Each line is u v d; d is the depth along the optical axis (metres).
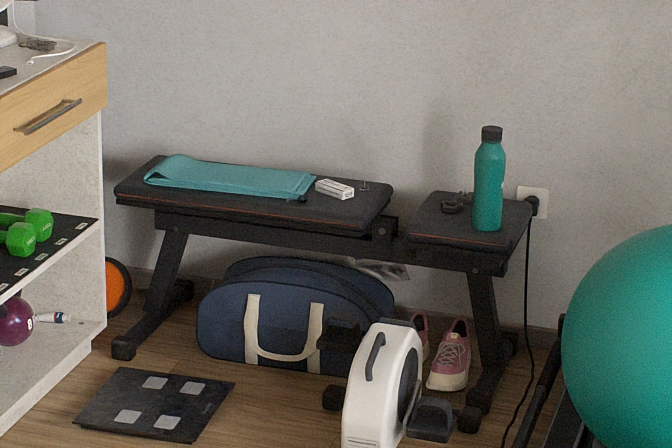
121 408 3.662
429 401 3.377
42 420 3.654
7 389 3.582
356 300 3.867
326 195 3.849
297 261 3.993
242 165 4.046
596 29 3.770
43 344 3.809
